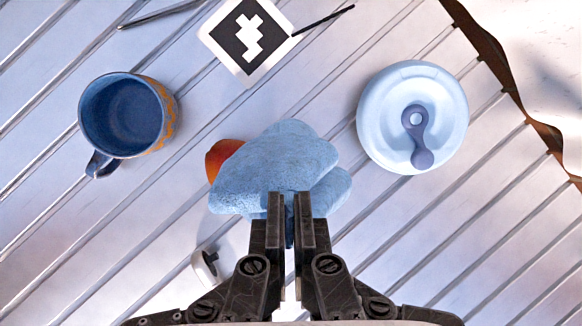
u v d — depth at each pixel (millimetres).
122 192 496
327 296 123
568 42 400
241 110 494
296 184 181
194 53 480
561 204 542
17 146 479
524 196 536
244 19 479
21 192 487
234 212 195
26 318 508
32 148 481
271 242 142
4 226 491
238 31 481
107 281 510
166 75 481
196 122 491
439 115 469
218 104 491
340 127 518
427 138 468
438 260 539
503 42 499
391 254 533
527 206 539
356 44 493
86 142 485
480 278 548
